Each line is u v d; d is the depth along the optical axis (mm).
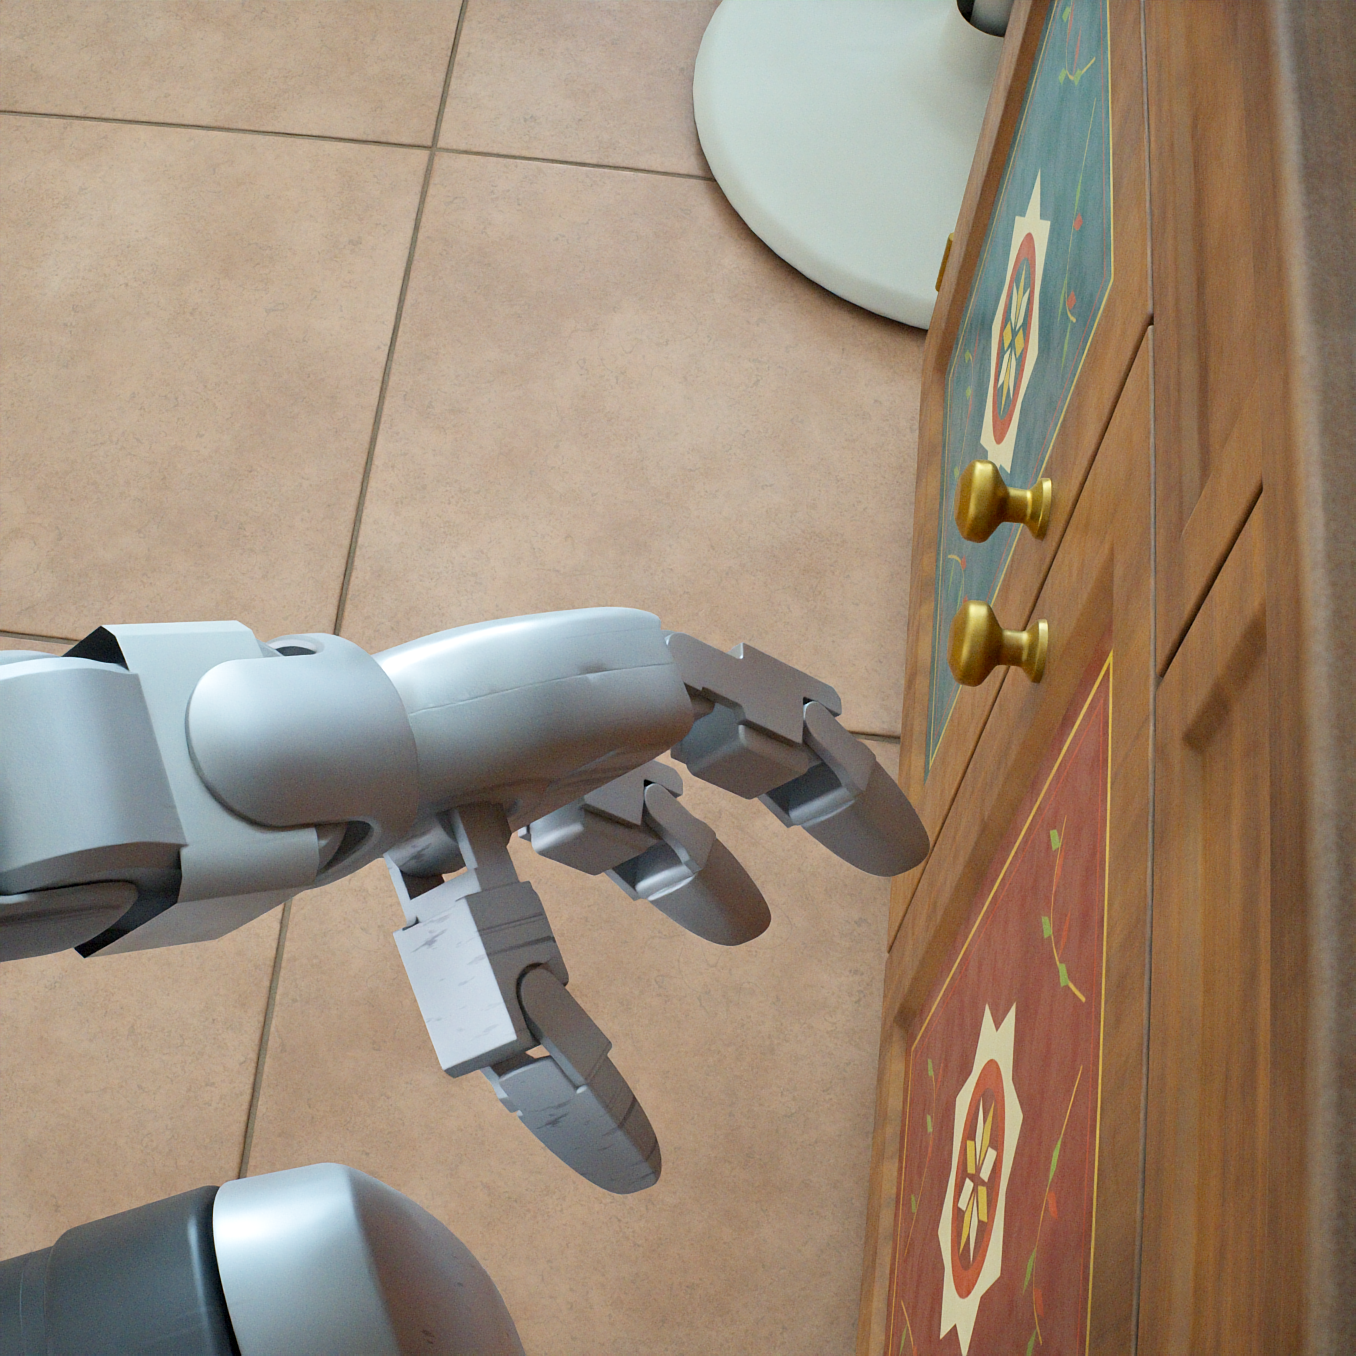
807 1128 1274
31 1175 1231
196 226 1522
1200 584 602
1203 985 566
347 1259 532
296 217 1530
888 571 1435
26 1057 1261
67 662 435
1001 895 911
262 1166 1244
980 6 1488
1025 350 1015
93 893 429
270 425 1455
